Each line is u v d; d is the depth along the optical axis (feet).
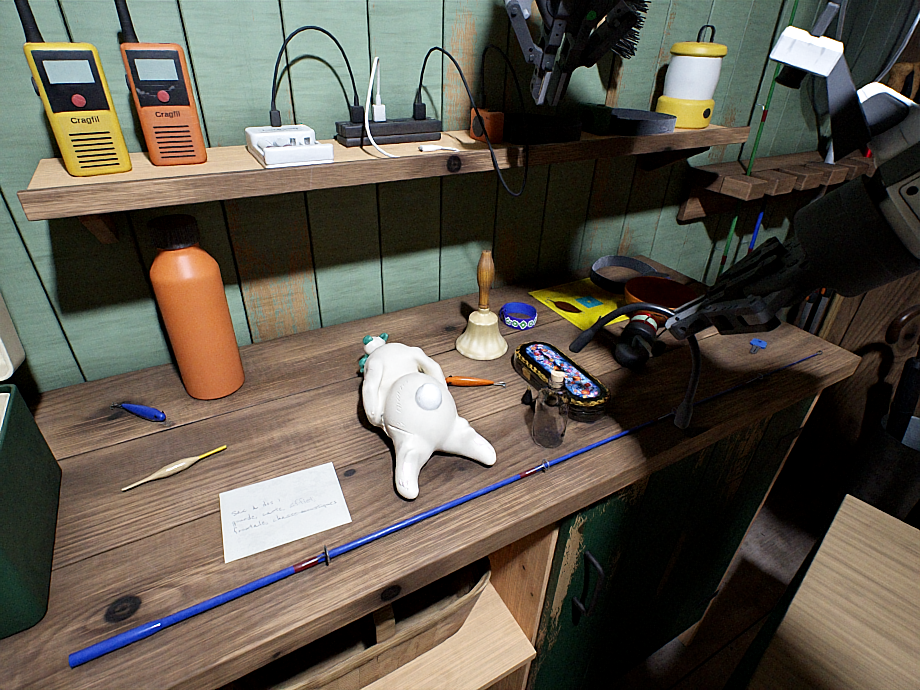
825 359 2.658
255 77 2.067
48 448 1.761
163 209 2.132
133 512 1.710
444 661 2.622
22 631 1.374
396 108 2.409
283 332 2.675
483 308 2.508
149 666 1.311
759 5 3.217
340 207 2.504
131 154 1.953
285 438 2.032
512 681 3.080
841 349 2.748
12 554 1.302
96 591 1.475
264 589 1.496
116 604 1.444
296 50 2.094
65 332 2.175
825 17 1.025
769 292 1.243
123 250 2.132
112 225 1.957
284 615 1.434
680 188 3.684
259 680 2.452
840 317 5.162
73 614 1.417
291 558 1.585
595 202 3.336
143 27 1.827
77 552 1.578
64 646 1.345
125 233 2.106
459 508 1.768
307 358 2.510
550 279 3.380
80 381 2.296
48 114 1.563
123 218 2.077
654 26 2.903
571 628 2.715
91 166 1.662
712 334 2.842
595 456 2.004
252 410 2.168
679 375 2.492
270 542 1.627
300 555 1.594
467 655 2.650
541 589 2.456
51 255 2.017
